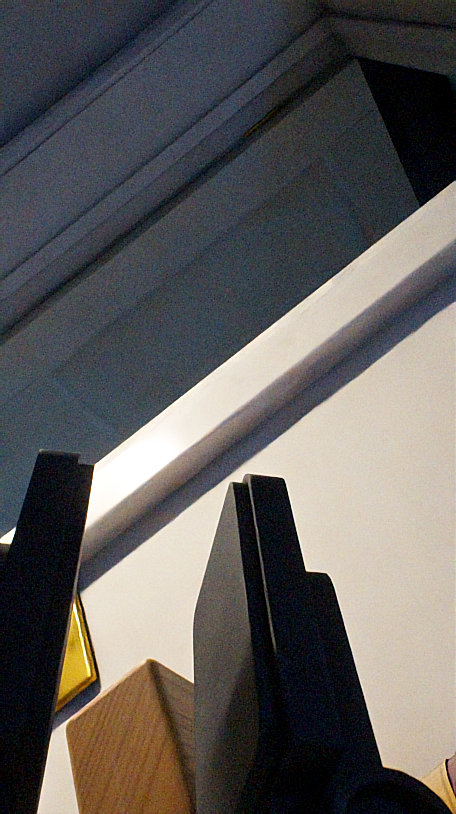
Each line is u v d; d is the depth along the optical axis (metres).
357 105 1.369
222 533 0.092
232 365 0.496
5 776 0.058
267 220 1.430
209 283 1.453
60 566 0.071
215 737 0.078
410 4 1.055
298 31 1.304
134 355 1.475
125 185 1.315
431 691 0.307
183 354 1.521
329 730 0.061
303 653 0.067
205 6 1.229
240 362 0.492
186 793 0.131
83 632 0.429
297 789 0.063
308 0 1.283
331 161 1.412
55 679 0.060
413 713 0.305
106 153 1.284
